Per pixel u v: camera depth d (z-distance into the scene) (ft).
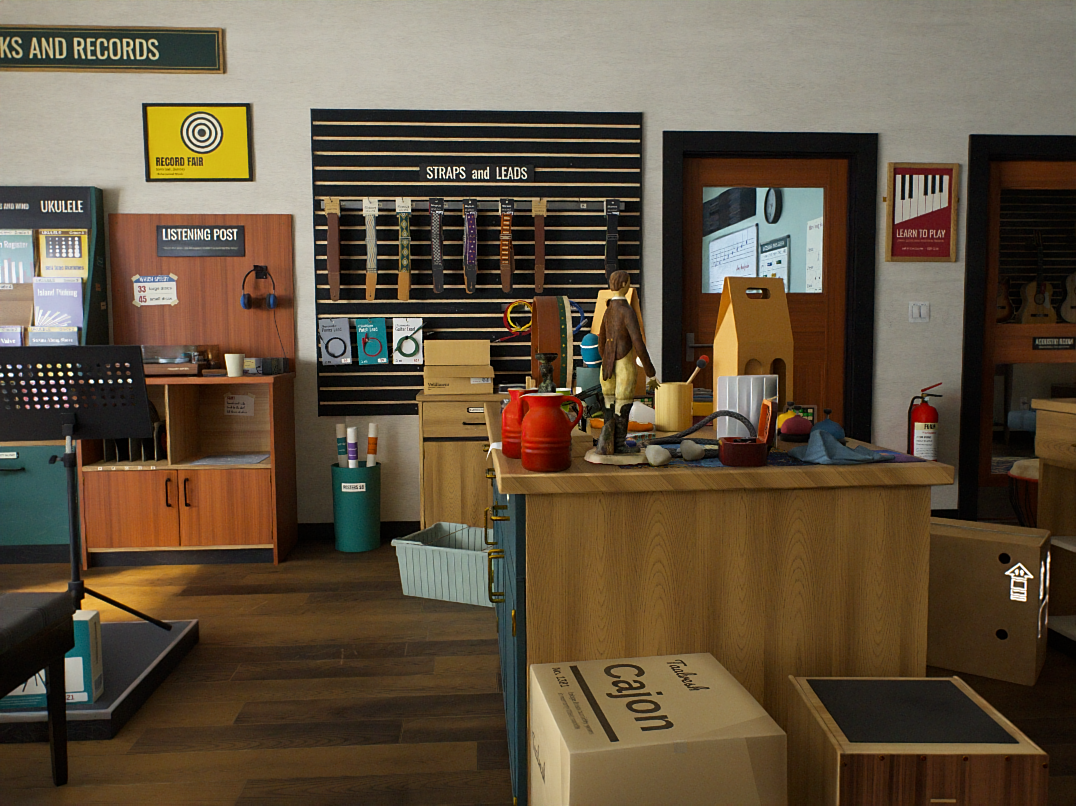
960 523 9.840
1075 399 9.736
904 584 5.530
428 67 15.080
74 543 9.245
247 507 13.737
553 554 5.349
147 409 9.327
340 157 15.028
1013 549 8.927
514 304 15.136
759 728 4.214
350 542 14.645
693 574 5.424
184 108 14.812
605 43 15.269
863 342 15.940
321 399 15.319
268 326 15.150
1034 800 4.199
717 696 4.570
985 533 9.341
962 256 16.034
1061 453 9.448
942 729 4.443
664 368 15.707
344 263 15.169
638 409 7.908
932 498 16.349
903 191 15.826
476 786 7.020
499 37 15.129
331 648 10.140
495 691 8.889
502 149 15.218
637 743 4.062
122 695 8.188
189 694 8.857
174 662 9.533
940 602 9.371
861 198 15.733
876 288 15.961
